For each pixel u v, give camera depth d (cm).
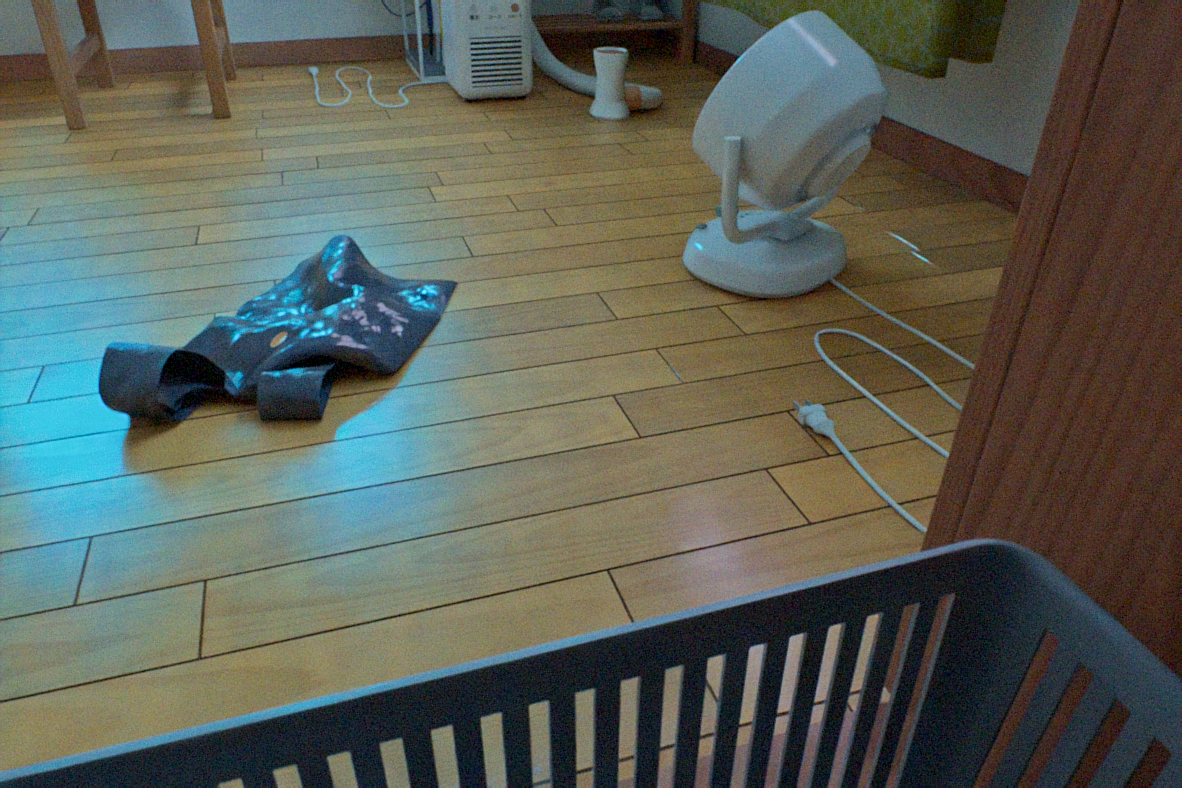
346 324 84.8
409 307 95.3
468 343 90.8
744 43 196.8
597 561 62.6
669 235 118.0
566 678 23.9
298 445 74.7
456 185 135.5
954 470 35.7
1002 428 32.2
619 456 73.8
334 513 66.9
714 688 53.0
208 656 54.7
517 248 113.4
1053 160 28.4
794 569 62.1
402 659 54.7
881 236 118.5
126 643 55.5
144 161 145.6
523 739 24.6
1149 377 25.9
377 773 23.4
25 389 82.1
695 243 104.6
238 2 206.4
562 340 91.6
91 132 161.4
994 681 29.1
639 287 103.3
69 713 50.8
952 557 26.9
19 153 149.5
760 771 29.4
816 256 101.1
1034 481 31.0
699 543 64.4
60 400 80.5
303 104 180.7
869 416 79.5
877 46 113.6
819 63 88.2
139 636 56.0
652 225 121.1
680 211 126.2
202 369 85.4
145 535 64.5
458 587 60.2
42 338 91.0
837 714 29.1
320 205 127.2
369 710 22.2
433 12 205.0
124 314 96.0
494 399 81.4
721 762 28.4
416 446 74.7
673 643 24.7
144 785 21.0
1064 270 28.3
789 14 129.7
